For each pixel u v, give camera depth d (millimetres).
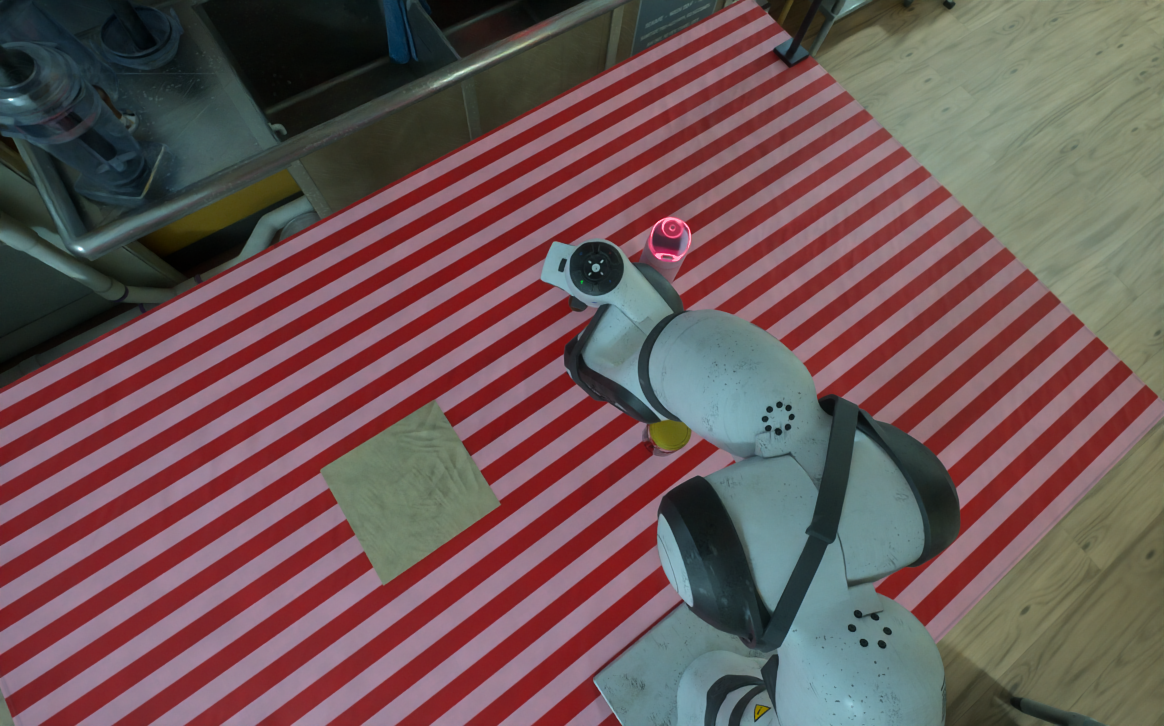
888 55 2380
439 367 992
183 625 840
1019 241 2122
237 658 831
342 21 1377
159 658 825
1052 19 2512
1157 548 1783
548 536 914
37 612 833
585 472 950
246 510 897
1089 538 1779
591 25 1289
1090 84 2401
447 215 1090
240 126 1077
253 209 1829
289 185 1835
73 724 793
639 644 858
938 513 373
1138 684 1651
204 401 947
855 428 402
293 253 1044
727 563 360
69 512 879
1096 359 1081
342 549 888
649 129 1186
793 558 361
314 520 899
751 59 1267
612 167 1150
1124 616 1710
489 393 983
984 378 1053
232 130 1073
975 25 2469
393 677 836
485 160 1136
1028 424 1030
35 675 808
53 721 792
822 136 1210
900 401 1028
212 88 1100
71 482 893
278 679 826
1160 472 1865
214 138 1065
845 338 1061
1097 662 1663
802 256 1112
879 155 1204
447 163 1127
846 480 376
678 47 1264
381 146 1212
